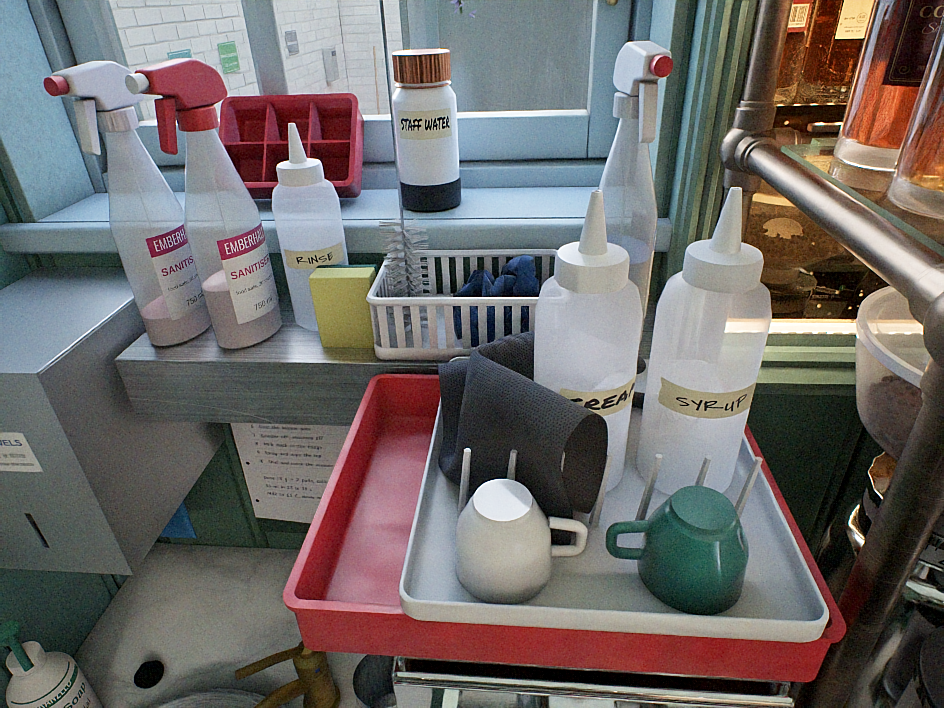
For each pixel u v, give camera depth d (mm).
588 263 354
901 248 318
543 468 369
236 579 959
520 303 559
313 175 595
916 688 467
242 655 848
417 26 723
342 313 614
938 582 505
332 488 457
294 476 898
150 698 800
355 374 613
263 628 883
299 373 619
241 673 671
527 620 344
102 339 631
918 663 470
